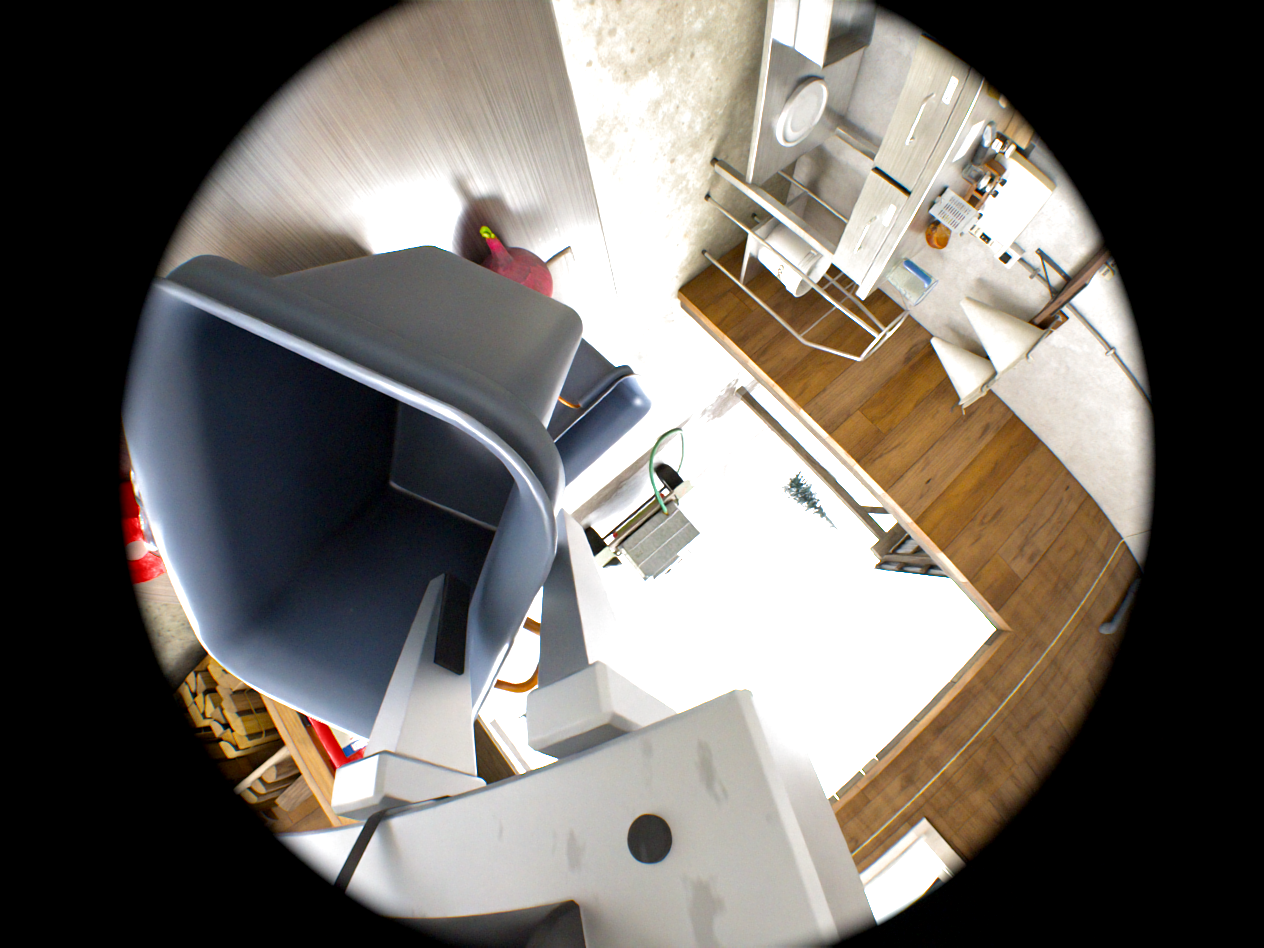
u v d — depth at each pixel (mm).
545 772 68
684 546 4785
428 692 115
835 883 51
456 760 110
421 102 273
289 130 228
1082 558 1905
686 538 4805
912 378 2227
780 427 4942
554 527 97
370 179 291
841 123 1798
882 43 1416
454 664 126
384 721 106
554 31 288
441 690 119
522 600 114
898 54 1403
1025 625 1864
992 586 1930
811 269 2151
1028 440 2086
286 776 1655
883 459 2137
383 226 326
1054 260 1473
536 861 59
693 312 2521
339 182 278
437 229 361
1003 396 2131
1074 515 1963
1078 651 1794
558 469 109
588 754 67
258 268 281
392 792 88
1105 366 1533
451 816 70
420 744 103
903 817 1713
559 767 68
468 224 377
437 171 321
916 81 916
